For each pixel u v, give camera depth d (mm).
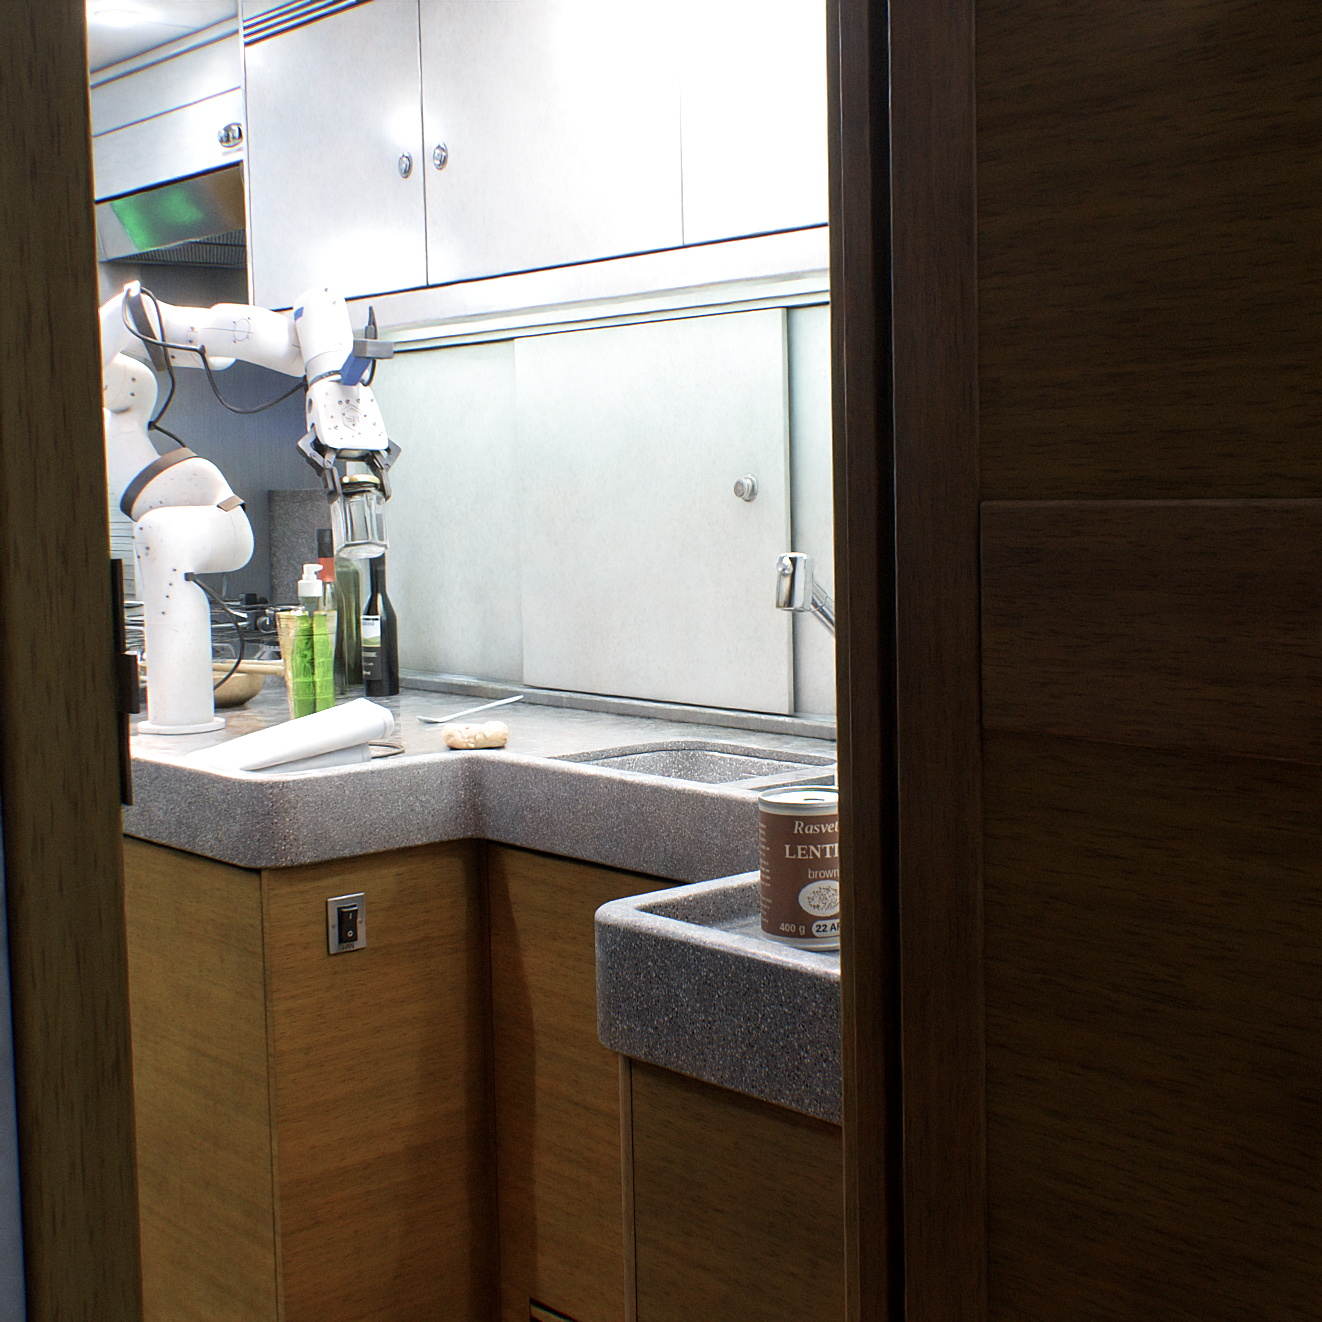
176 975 2423
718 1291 1433
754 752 2587
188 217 3759
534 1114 2363
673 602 2883
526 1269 2397
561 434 3059
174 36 3660
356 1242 2328
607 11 2614
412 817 2334
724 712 2794
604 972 1493
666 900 1542
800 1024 1331
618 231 2627
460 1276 2428
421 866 2364
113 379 2984
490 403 3234
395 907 2342
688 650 2865
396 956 2347
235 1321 2365
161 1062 2472
